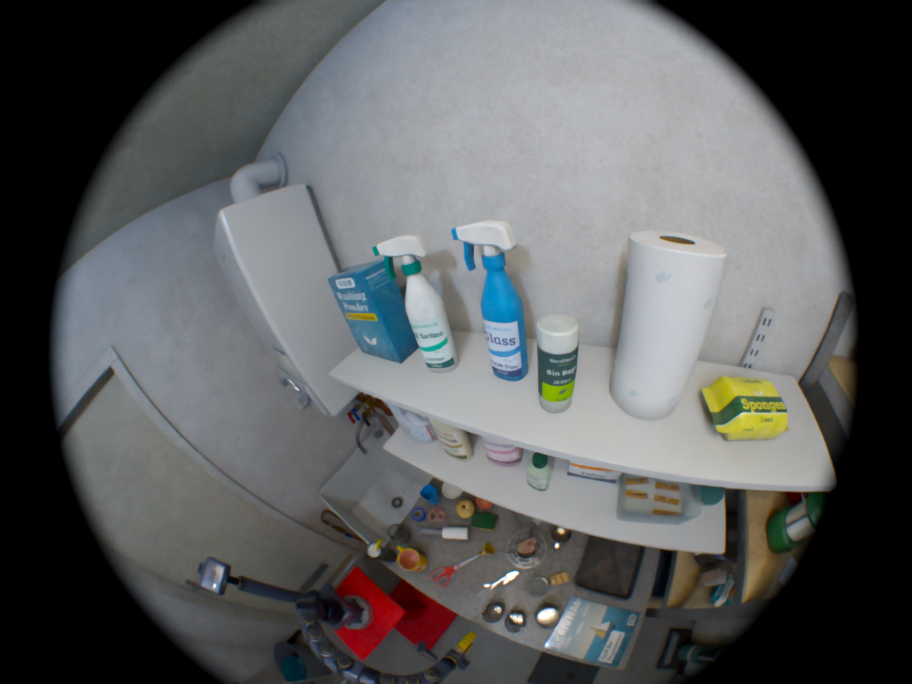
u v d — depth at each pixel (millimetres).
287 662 466
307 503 1065
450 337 422
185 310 542
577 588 508
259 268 449
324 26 137
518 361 358
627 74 122
